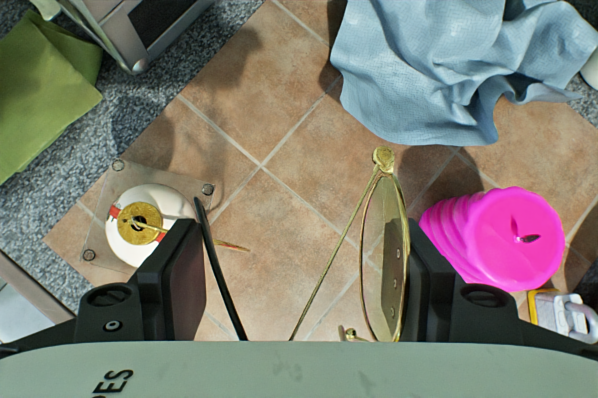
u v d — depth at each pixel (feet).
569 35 1.094
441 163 1.287
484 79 1.133
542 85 1.139
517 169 1.300
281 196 1.244
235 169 1.245
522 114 1.322
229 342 0.220
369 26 1.208
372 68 1.297
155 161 1.233
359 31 1.214
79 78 1.218
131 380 0.187
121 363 0.202
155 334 0.321
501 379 0.186
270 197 1.242
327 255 1.233
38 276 1.180
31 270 1.180
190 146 1.244
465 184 1.284
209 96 1.265
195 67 1.276
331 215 1.247
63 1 1.028
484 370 0.193
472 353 0.208
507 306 0.290
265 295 1.209
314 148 1.267
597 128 1.336
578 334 1.115
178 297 0.359
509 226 0.972
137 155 1.232
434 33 1.148
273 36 1.299
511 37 1.122
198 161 1.241
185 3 1.180
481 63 1.177
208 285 1.202
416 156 1.284
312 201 1.249
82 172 1.220
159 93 1.260
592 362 0.203
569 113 1.332
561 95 1.162
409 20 1.092
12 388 0.187
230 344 0.218
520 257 0.966
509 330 0.264
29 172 1.210
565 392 0.179
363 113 1.170
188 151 1.242
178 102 1.257
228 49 1.285
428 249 0.360
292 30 1.305
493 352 0.209
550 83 1.265
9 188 1.202
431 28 1.152
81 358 0.208
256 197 1.239
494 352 0.209
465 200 1.072
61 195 1.209
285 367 0.194
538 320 1.221
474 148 1.299
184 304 0.378
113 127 1.240
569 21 1.087
